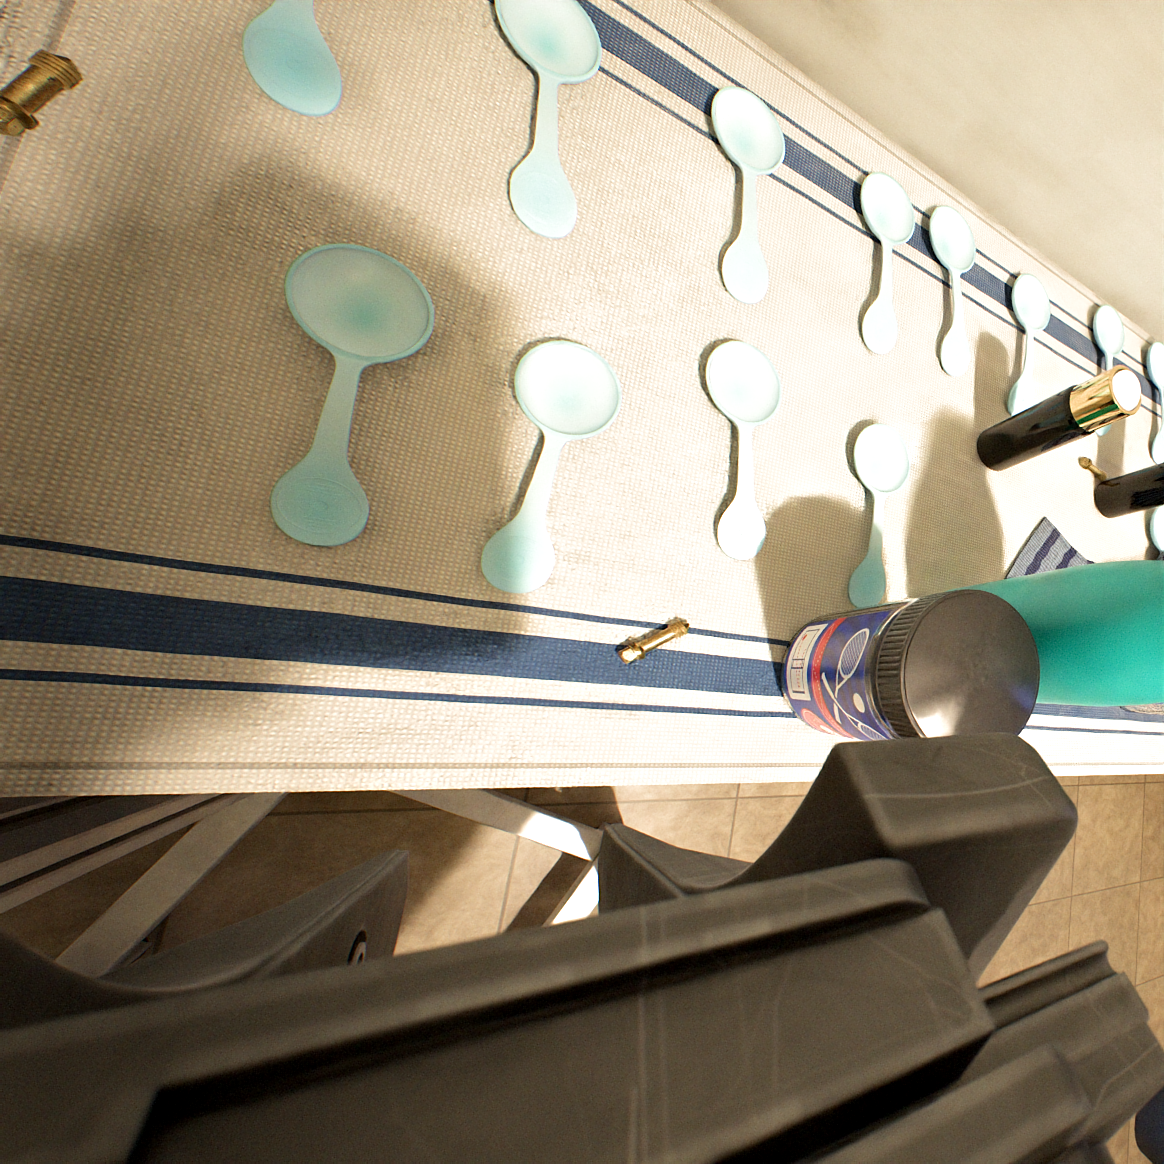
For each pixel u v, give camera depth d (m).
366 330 0.218
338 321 0.213
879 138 0.371
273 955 0.057
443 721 0.226
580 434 0.253
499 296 0.246
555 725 0.247
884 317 0.355
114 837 0.318
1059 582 0.279
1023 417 0.367
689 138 0.298
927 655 0.218
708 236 0.301
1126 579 0.252
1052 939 1.594
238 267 0.201
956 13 0.314
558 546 0.253
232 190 0.201
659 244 0.286
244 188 0.203
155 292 0.189
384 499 0.220
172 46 0.195
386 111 0.227
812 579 0.325
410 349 0.219
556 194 0.254
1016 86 0.348
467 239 0.240
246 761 0.194
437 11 0.239
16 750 0.168
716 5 0.319
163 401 0.189
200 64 0.198
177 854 0.619
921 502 0.374
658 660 0.274
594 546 0.261
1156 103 0.352
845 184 0.353
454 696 0.228
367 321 0.219
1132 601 0.242
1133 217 0.433
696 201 0.299
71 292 0.179
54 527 0.174
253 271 0.203
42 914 0.640
